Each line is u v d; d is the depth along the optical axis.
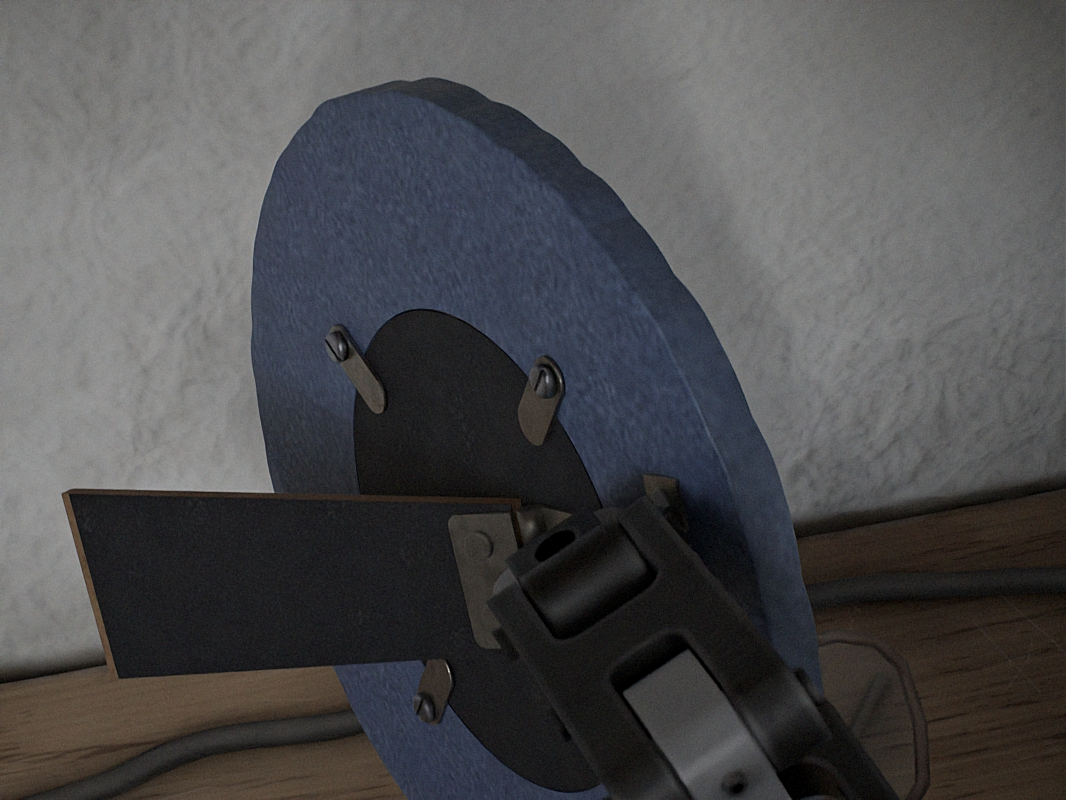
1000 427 0.789
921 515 0.820
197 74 0.604
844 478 0.794
